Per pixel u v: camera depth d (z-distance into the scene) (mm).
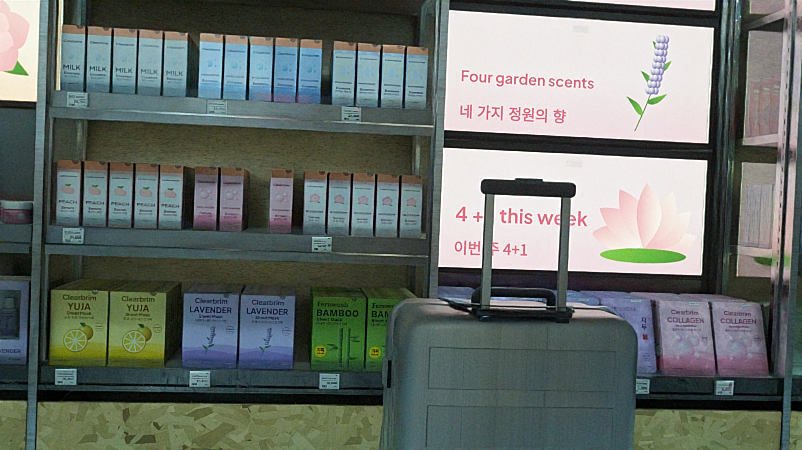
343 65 2104
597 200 2552
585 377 1562
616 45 2545
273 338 2105
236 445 2072
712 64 2579
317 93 2098
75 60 2032
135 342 2067
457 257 2508
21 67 2353
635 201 2565
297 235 2090
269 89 2088
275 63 2085
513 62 2511
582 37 2532
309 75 2095
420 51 2128
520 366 1547
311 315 2205
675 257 2584
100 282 2246
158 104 2044
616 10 2550
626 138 2556
